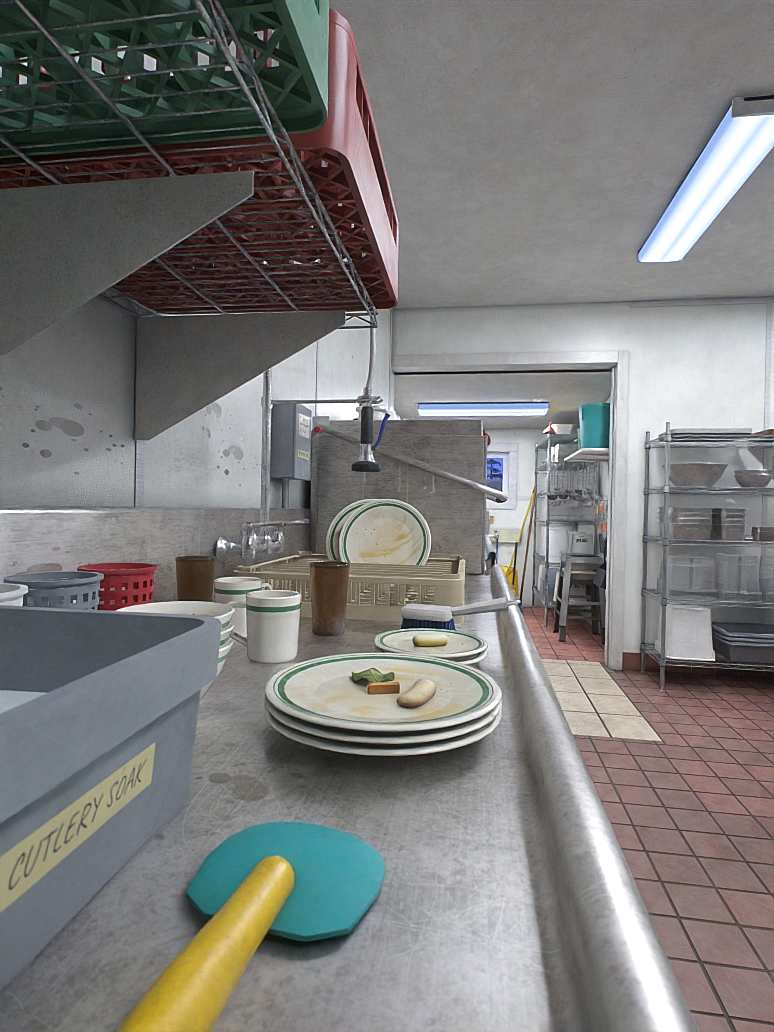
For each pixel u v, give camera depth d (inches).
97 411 39.11
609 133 87.04
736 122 80.46
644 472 155.59
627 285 145.03
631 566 156.11
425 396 199.94
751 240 119.93
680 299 153.73
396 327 166.22
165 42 19.83
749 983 52.43
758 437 138.54
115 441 41.12
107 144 24.40
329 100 24.16
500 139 89.00
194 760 20.12
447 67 74.72
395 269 40.88
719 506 152.64
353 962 11.34
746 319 151.61
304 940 11.65
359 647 36.84
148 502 45.40
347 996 10.55
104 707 11.77
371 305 42.27
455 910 12.87
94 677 11.75
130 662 12.90
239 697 26.79
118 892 13.23
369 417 55.10
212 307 45.35
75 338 36.84
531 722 21.17
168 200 24.50
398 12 66.59
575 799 14.90
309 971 11.10
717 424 152.72
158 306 45.25
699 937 58.00
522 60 73.29
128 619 18.38
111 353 40.46
